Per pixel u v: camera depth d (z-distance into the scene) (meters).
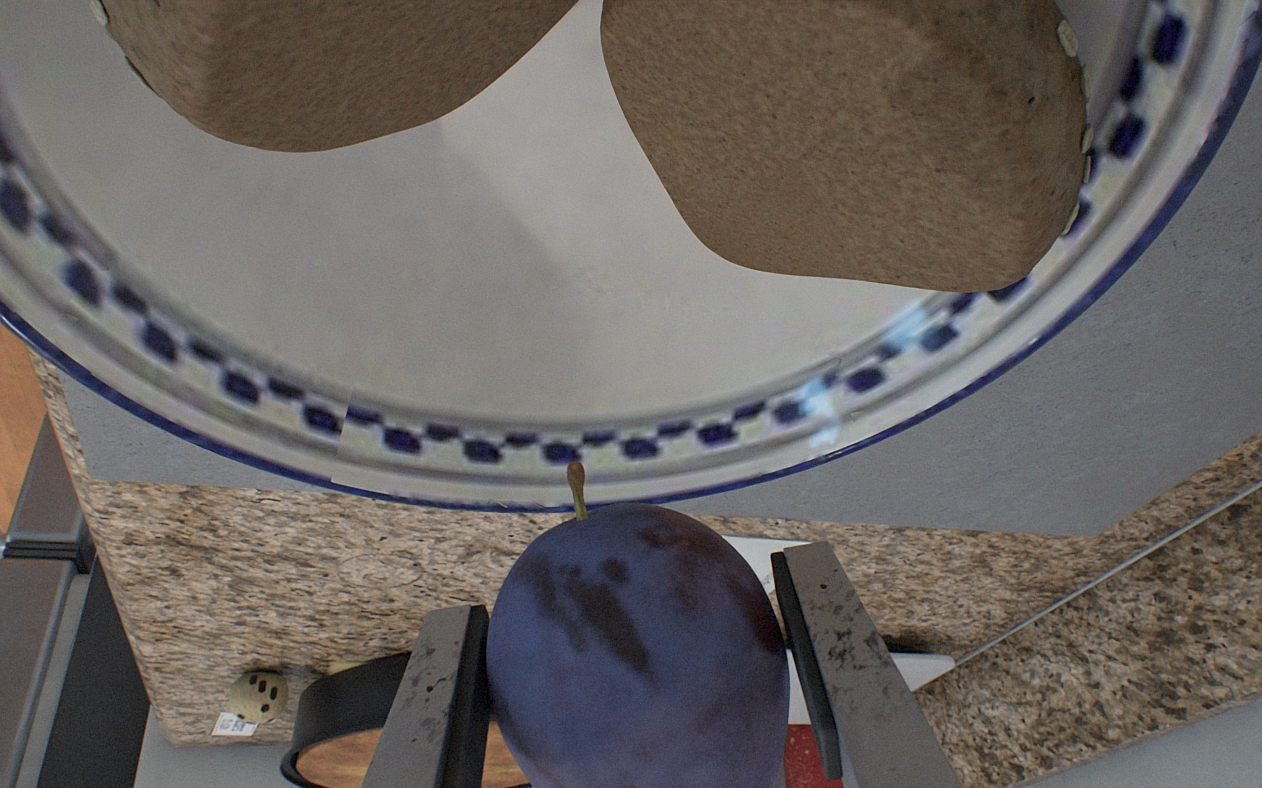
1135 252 0.204
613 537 0.117
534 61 0.239
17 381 1.809
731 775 0.111
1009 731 0.703
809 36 0.163
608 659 0.108
